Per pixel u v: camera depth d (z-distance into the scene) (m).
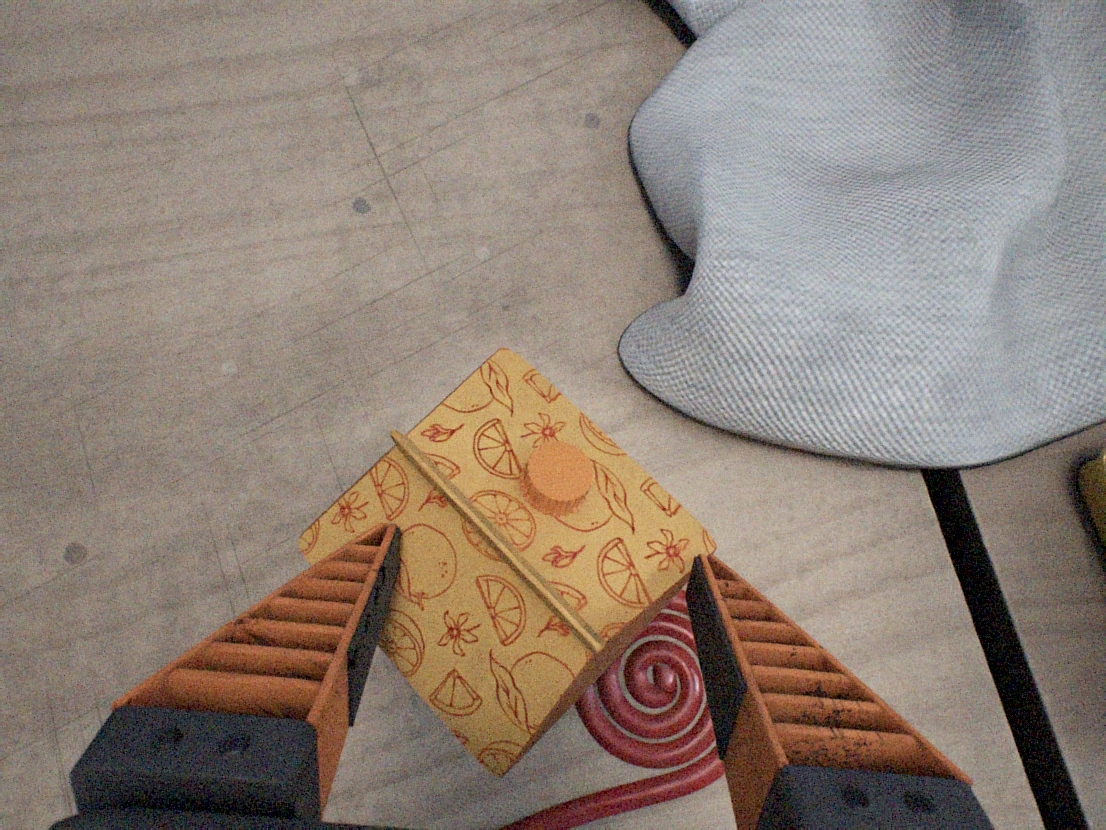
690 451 0.409
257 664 0.139
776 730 0.133
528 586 0.181
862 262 0.377
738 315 0.362
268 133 0.501
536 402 0.211
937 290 0.368
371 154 0.489
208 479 0.426
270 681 0.131
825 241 0.385
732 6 0.462
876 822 0.117
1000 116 0.409
